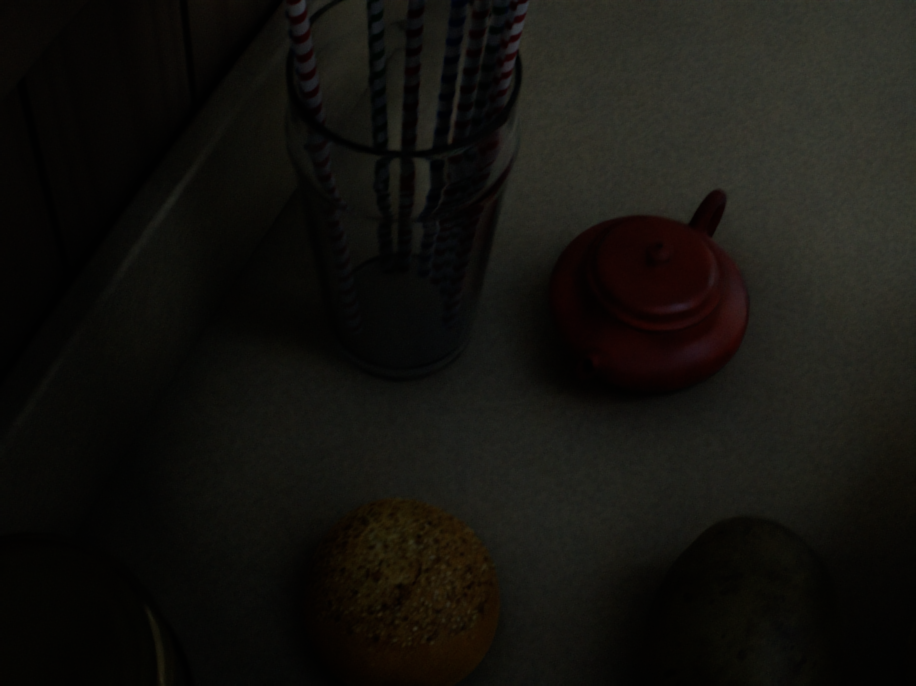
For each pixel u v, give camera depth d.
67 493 0.513
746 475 0.612
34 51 0.410
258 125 0.587
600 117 0.720
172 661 0.376
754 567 0.508
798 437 0.628
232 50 0.586
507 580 0.561
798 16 0.792
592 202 0.686
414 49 0.548
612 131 0.716
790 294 0.675
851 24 0.796
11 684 0.358
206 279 0.586
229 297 0.614
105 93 0.492
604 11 0.767
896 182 0.731
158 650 0.375
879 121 0.755
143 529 0.540
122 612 0.379
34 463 0.480
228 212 0.586
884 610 0.584
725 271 0.629
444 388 0.609
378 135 0.572
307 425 0.585
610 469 0.601
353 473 0.576
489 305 0.639
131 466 0.556
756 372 0.645
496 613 0.533
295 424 0.584
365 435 0.588
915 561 0.601
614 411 0.619
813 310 0.672
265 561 0.544
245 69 0.576
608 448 0.607
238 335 0.604
